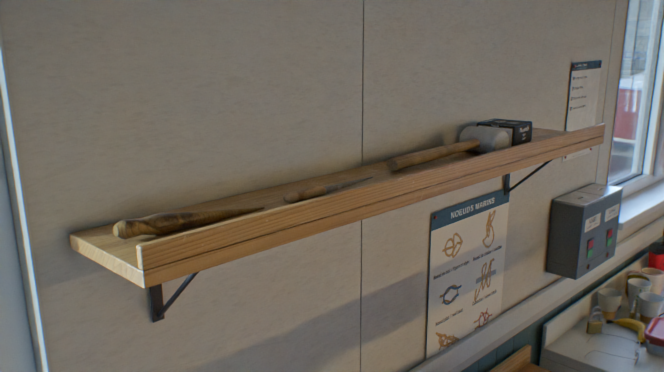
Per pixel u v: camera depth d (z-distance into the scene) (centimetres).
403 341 148.6
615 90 211.6
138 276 71.8
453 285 159.1
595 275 230.5
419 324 152.2
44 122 79.7
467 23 142.3
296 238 87.4
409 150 135.9
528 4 159.9
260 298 112.7
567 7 175.4
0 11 73.7
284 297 117.0
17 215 81.8
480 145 133.6
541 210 188.6
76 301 87.5
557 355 198.8
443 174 110.6
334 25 112.8
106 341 92.1
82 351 89.6
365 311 135.7
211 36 94.9
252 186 106.3
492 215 166.5
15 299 85.3
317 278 122.6
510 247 178.8
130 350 95.3
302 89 110.2
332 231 123.1
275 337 117.4
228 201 99.6
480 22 146.0
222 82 97.9
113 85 85.3
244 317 110.8
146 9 86.6
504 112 161.8
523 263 186.8
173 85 91.9
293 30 106.2
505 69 158.0
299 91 109.8
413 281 146.8
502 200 168.9
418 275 147.8
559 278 208.4
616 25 201.8
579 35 184.2
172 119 92.9
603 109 207.8
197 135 96.5
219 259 78.3
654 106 259.1
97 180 86.3
